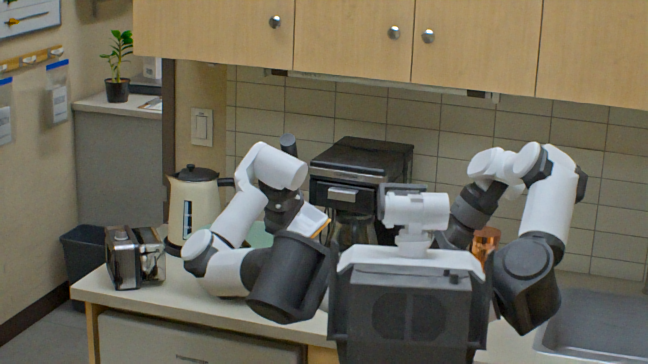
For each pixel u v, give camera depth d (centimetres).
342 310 174.3
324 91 278.9
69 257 432.7
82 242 427.1
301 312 175.3
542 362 222.0
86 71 443.2
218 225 205.1
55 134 426.1
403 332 162.9
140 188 439.5
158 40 254.7
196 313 238.4
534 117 264.5
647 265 267.8
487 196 216.4
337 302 174.1
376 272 167.5
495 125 268.2
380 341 163.2
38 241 424.3
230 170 294.4
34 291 426.0
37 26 398.0
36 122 410.5
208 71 287.8
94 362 257.8
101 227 446.8
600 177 264.3
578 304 263.8
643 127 257.1
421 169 277.8
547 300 176.8
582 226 269.7
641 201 263.1
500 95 245.3
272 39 246.0
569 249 272.7
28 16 389.7
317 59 244.3
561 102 261.3
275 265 176.7
